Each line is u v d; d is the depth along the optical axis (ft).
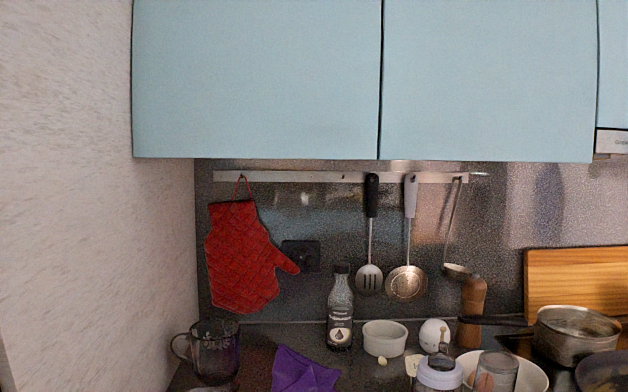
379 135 1.643
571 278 2.789
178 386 1.977
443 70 1.594
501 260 2.855
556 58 1.615
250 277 2.582
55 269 1.019
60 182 1.053
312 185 2.690
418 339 2.563
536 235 2.846
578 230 2.864
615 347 2.086
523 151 1.663
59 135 1.042
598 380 1.922
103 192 1.325
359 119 1.601
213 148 1.582
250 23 1.522
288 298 2.793
